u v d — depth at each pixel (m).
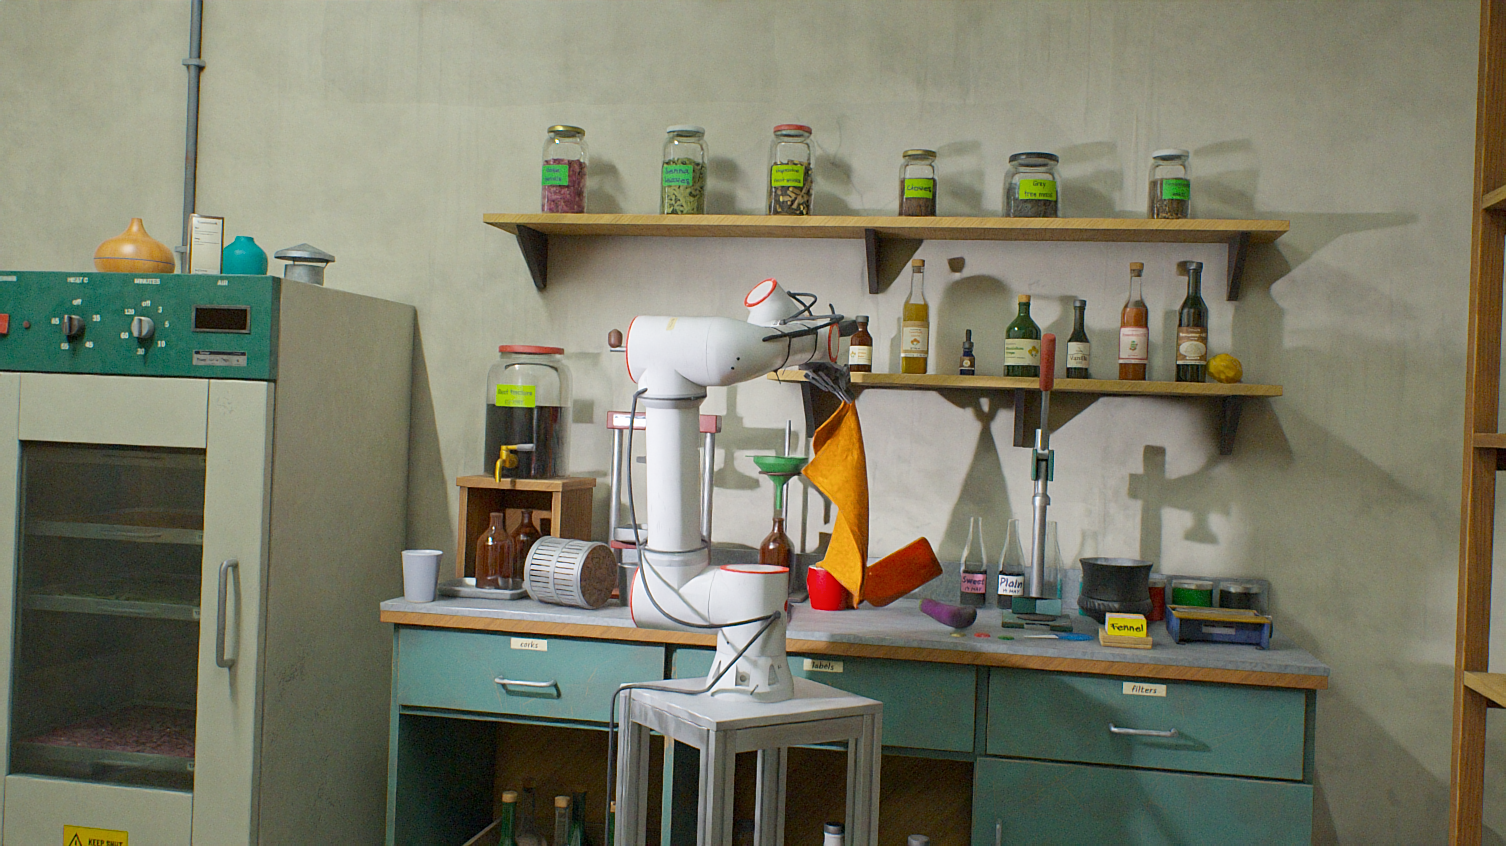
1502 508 2.862
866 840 2.226
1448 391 2.884
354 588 3.077
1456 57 2.885
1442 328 2.887
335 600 2.992
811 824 3.125
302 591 2.850
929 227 2.903
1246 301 2.964
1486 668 2.195
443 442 3.322
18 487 2.804
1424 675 2.889
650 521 2.263
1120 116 3.018
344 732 3.057
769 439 3.166
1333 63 2.933
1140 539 3.003
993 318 3.068
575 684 2.649
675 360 2.186
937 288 3.093
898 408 3.108
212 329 2.712
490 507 3.141
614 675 2.634
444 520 3.320
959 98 3.086
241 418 2.699
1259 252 2.959
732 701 2.193
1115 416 3.016
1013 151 3.062
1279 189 2.952
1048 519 3.042
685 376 2.198
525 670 2.669
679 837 2.702
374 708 3.198
